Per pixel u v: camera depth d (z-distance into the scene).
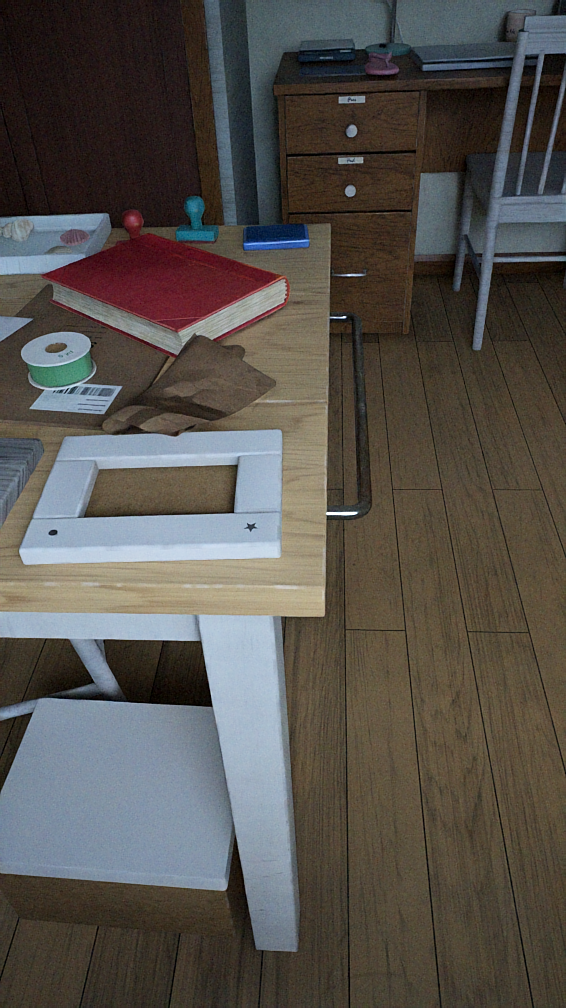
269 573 0.515
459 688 1.330
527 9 2.144
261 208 2.626
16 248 1.007
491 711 1.291
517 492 1.747
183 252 0.879
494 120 2.342
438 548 1.612
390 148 2.010
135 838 0.940
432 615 1.465
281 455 0.602
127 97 1.880
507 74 1.888
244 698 0.626
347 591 1.525
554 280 2.654
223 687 0.618
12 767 1.025
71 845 0.937
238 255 0.970
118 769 1.016
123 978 0.996
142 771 1.012
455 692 1.324
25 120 1.923
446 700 1.312
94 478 0.595
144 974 0.998
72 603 0.529
